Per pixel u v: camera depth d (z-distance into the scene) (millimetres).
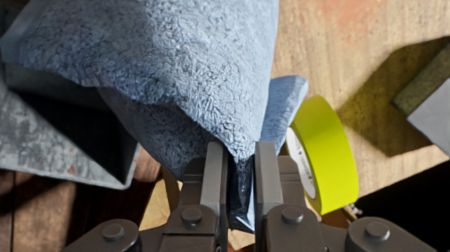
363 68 305
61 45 125
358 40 286
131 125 188
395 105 327
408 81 323
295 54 284
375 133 360
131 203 1269
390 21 280
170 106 114
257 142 117
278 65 288
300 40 277
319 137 261
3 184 1110
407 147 383
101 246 84
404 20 281
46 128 860
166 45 119
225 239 103
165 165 168
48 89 926
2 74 864
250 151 111
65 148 841
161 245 83
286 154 356
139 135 181
